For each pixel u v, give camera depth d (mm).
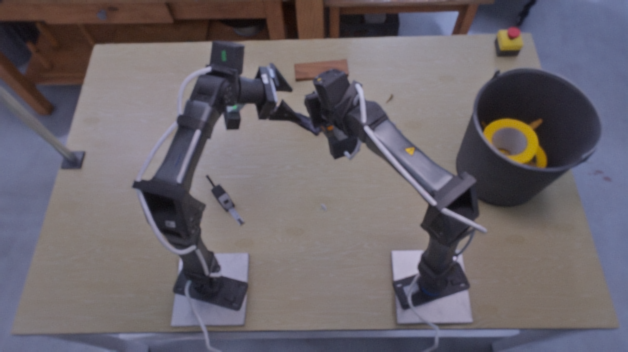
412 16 2702
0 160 2328
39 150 2349
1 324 1949
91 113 1438
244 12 1780
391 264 1182
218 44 889
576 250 1184
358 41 1542
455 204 804
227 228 1243
